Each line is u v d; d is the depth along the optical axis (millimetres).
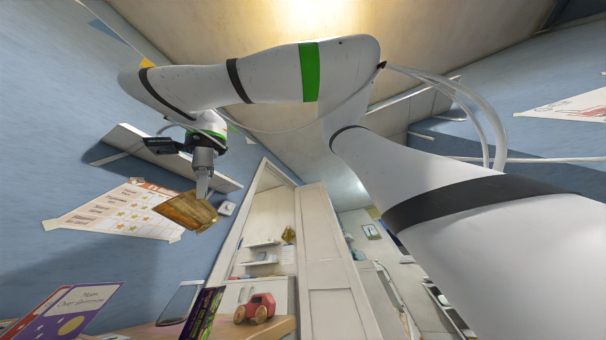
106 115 463
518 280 55
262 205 2059
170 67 219
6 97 318
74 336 155
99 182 371
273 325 235
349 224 3138
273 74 210
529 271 54
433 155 129
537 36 919
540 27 910
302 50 195
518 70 690
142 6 747
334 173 2120
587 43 625
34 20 434
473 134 487
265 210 1924
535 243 57
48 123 350
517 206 67
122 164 431
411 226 96
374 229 2802
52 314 152
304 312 756
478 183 82
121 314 297
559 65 586
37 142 322
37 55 398
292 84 222
